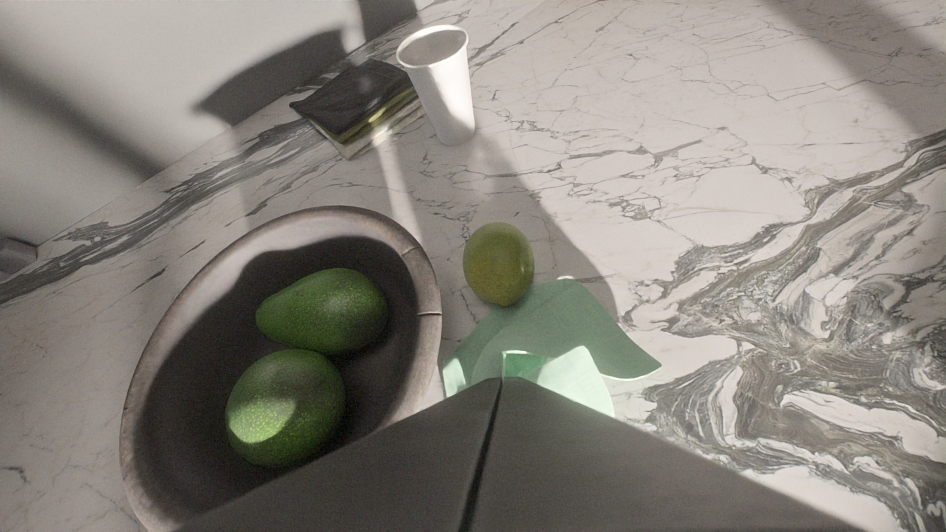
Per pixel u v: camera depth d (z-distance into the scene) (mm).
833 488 171
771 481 176
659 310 232
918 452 172
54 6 315
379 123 388
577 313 227
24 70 325
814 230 241
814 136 282
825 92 304
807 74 319
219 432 197
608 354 203
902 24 329
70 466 253
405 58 302
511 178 321
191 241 359
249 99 461
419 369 158
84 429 267
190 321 210
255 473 181
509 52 436
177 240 364
